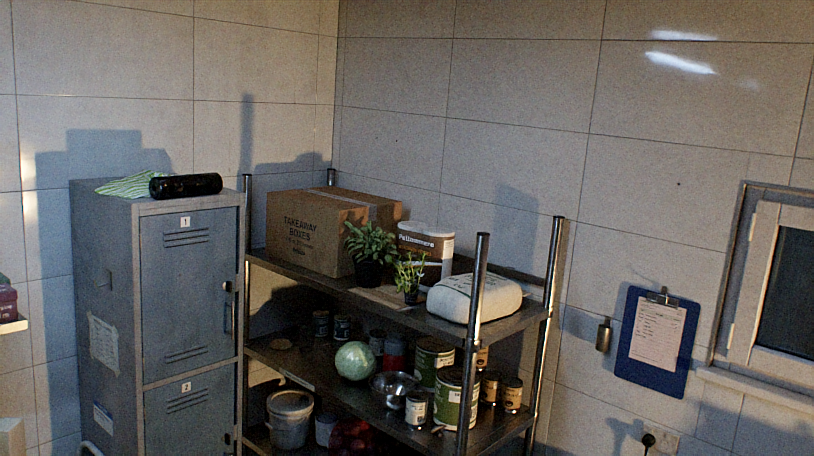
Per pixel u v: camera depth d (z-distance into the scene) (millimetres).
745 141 1745
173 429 1995
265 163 2624
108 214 1858
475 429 2120
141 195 1836
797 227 1686
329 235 2300
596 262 2087
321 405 2870
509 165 2268
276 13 2516
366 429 2699
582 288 2132
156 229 1816
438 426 2040
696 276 1876
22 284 1997
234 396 2183
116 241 1842
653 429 2009
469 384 1857
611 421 2117
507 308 2034
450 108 2414
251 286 2697
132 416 1915
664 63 1866
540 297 2246
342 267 2322
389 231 2497
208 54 2328
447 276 2216
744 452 1840
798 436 1739
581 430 2197
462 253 2458
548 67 2120
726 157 1782
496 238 2343
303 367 2483
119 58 2087
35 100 1920
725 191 1795
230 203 1990
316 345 2698
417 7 2463
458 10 2337
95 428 2136
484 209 2363
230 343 2099
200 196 1917
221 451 2161
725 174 1789
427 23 2440
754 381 1806
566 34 2063
